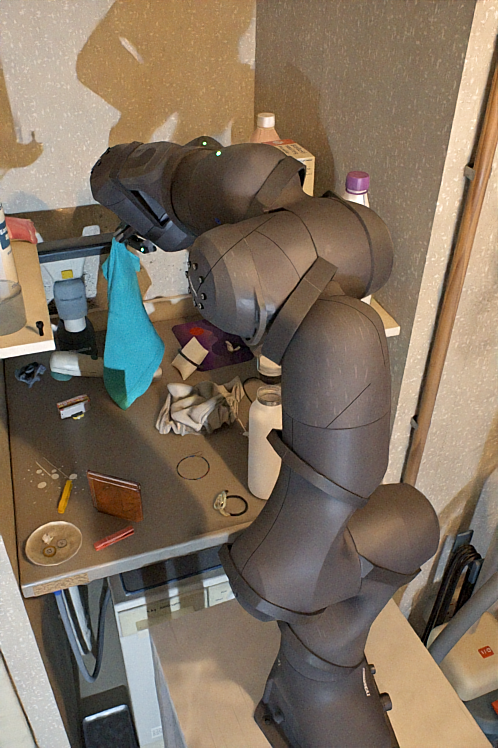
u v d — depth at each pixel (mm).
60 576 1083
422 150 898
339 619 774
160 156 789
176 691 948
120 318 1328
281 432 708
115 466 1287
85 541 1139
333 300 609
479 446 1248
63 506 1186
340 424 608
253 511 1198
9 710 1201
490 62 793
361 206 671
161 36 1345
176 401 1386
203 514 1191
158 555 1131
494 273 998
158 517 1184
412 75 887
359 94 1031
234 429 1378
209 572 1327
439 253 940
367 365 593
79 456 1308
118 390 1412
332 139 1149
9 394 1465
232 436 1361
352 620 767
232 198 669
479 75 798
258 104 1461
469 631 1370
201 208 721
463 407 1163
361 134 1049
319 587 679
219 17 1360
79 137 1407
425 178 903
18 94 1321
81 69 1332
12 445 1332
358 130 1055
